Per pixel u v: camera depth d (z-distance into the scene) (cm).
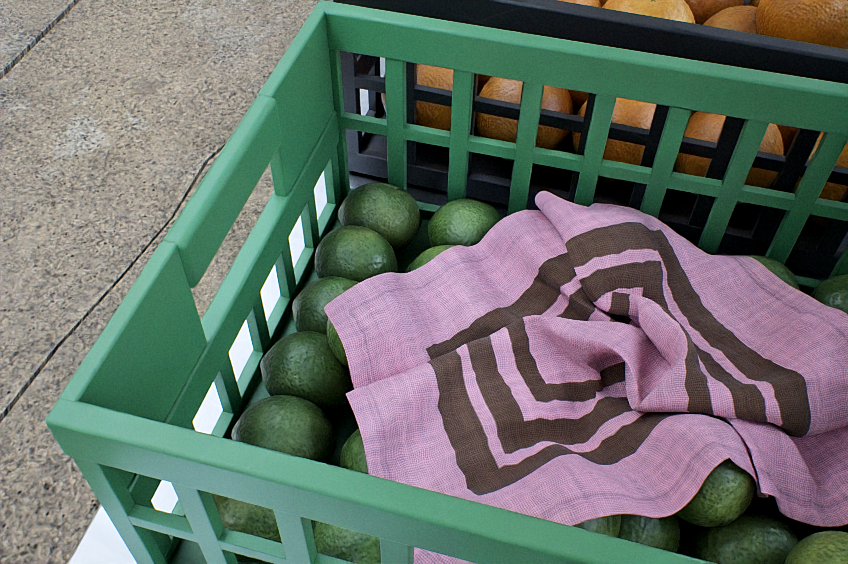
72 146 105.3
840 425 43.7
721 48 48.9
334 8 50.0
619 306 47.9
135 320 35.1
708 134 57.5
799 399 42.3
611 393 46.5
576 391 46.5
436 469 42.5
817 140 57.1
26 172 102.0
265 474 30.1
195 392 42.2
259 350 51.7
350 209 55.8
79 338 85.9
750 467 39.7
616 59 47.1
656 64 46.7
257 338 50.7
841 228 55.9
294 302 51.5
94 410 31.7
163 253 36.9
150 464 31.7
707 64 46.7
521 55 48.5
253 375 50.7
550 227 51.8
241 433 44.7
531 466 41.9
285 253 51.9
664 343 45.1
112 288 90.7
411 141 61.5
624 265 48.6
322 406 47.3
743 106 47.1
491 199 63.3
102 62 116.9
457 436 43.3
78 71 115.4
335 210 60.5
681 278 51.2
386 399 43.0
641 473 40.9
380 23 49.4
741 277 51.0
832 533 38.3
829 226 56.2
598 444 44.1
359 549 40.0
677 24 49.3
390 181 59.0
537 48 47.8
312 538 34.9
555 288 49.4
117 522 38.2
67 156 104.0
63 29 121.9
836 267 54.6
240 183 42.0
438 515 29.1
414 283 49.5
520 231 51.5
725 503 39.4
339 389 47.3
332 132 55.3
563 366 47.0
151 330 36.7
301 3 127.4
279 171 48.4
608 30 50.2
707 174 55.9
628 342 45.2
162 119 109.0
